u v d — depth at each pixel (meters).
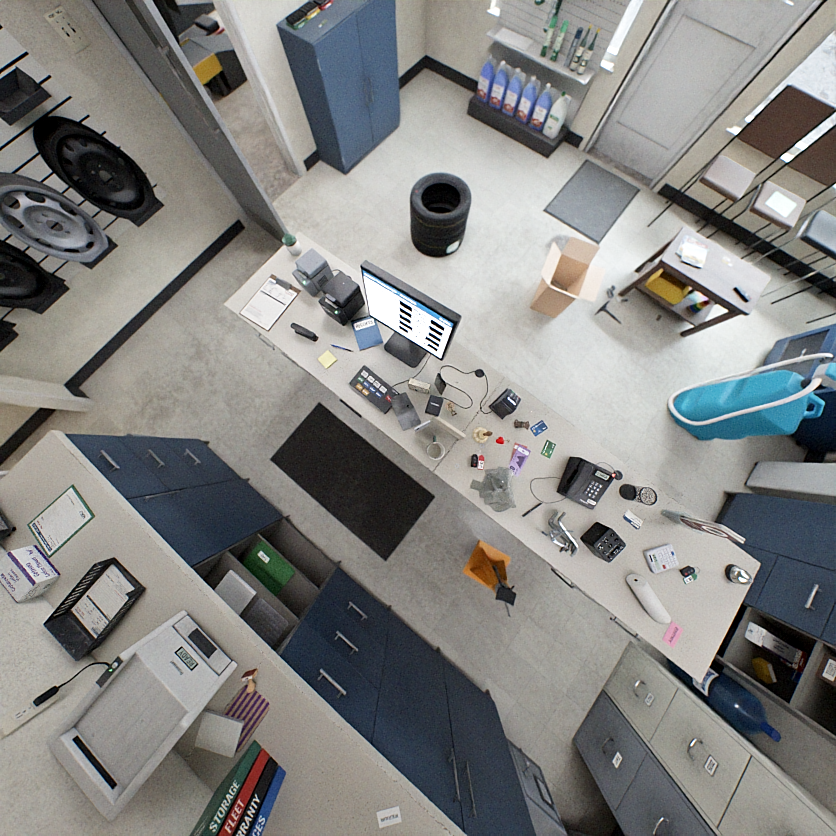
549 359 2.082
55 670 0.835
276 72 1.815
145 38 1.109
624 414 1.992
